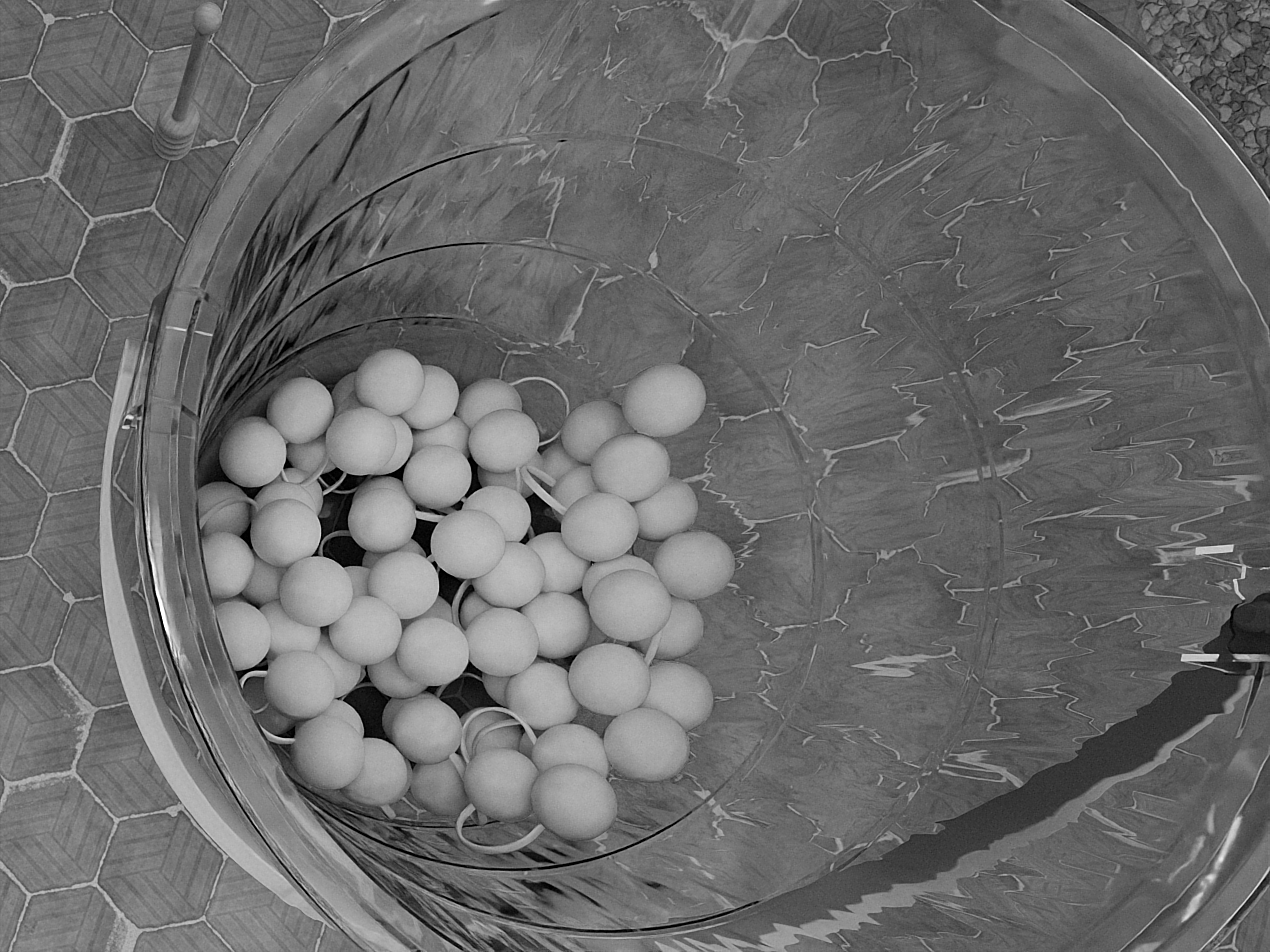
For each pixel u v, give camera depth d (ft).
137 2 1.824
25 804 1.705
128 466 1.753
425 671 1.488
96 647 1.727
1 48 1.816
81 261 1.783
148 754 1.712
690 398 1.397
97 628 1.729
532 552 1.511
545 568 1.542
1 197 1.793
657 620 1.391
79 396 1.763
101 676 1.723
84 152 1.800
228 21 1.821
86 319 1.775
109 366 1.768
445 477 1.575
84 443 1.756
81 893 1.693
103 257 1.784
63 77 1.812
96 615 1.731
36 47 1.816
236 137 1.803
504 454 1.572
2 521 1.745
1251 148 4.752
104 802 1.705
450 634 1.482
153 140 1.792
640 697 1.397
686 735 1.374
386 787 1.441
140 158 1.799
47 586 1.735
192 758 1.212
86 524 1.744
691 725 1.423
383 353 1.530
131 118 1.805
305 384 1.553
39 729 1.715
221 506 1.606
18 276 1.781
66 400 1.763
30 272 1.782
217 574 1.501
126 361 0.949
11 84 1.810
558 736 1.435
